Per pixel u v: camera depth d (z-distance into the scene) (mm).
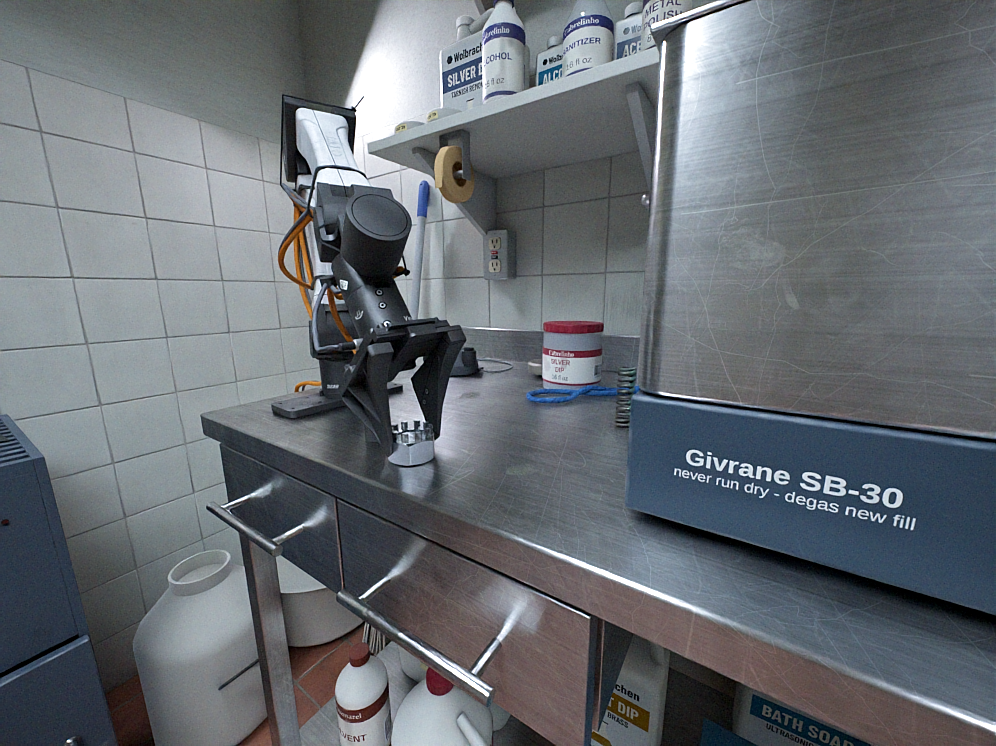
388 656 904
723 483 248
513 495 332
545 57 734
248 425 515
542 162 822
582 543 268
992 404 179
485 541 291
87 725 626
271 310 1267
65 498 920
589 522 292
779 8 196
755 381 229
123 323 973
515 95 573
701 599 219
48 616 590
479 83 782
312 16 1204
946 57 169
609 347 835
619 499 324
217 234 1120
